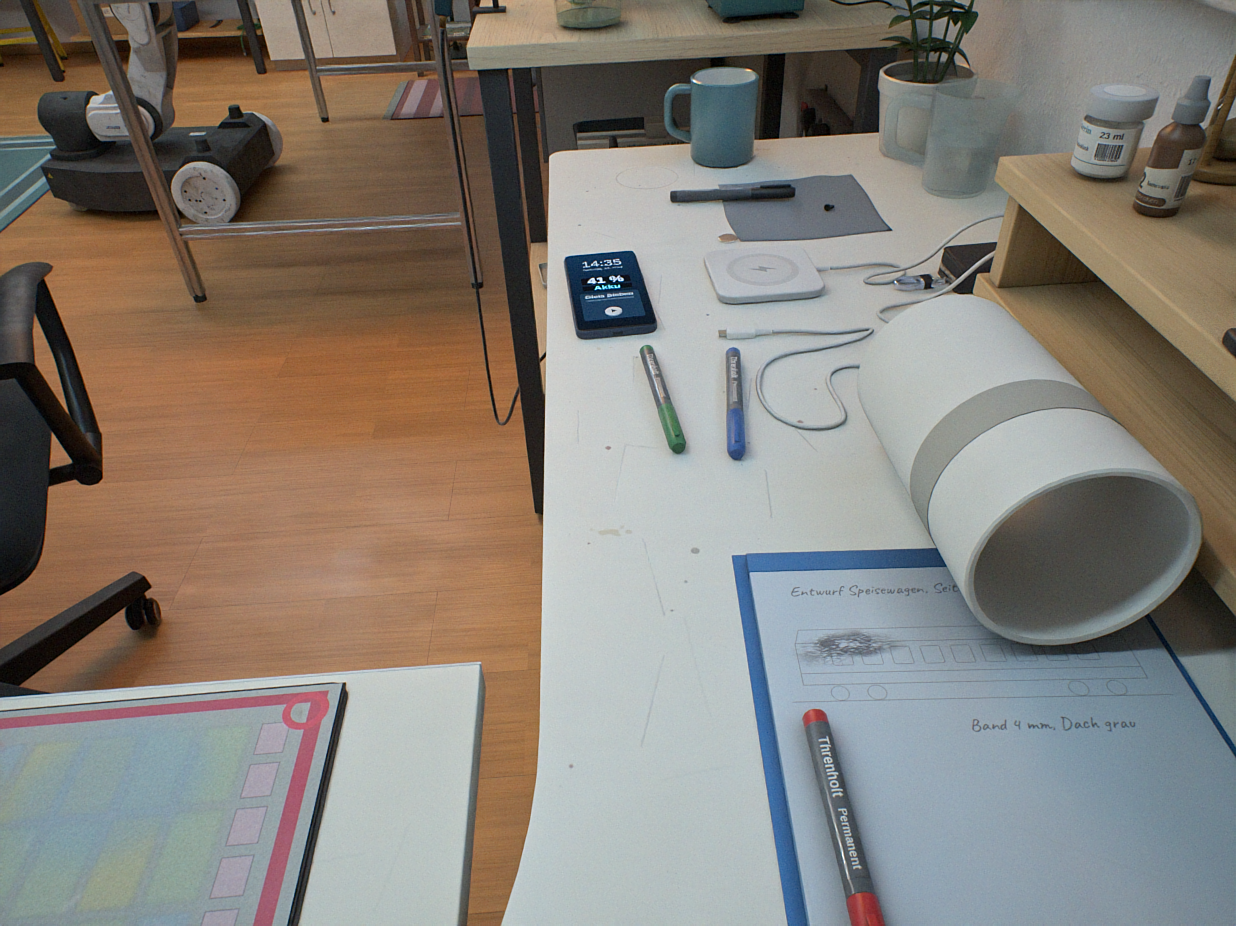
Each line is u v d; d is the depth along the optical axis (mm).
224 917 417
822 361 721
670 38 1209
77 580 1647
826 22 1234
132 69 2860
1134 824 394
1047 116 951
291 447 1951
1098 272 524
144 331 2391
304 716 503
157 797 467
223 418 2050
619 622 507
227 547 1702
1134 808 400
